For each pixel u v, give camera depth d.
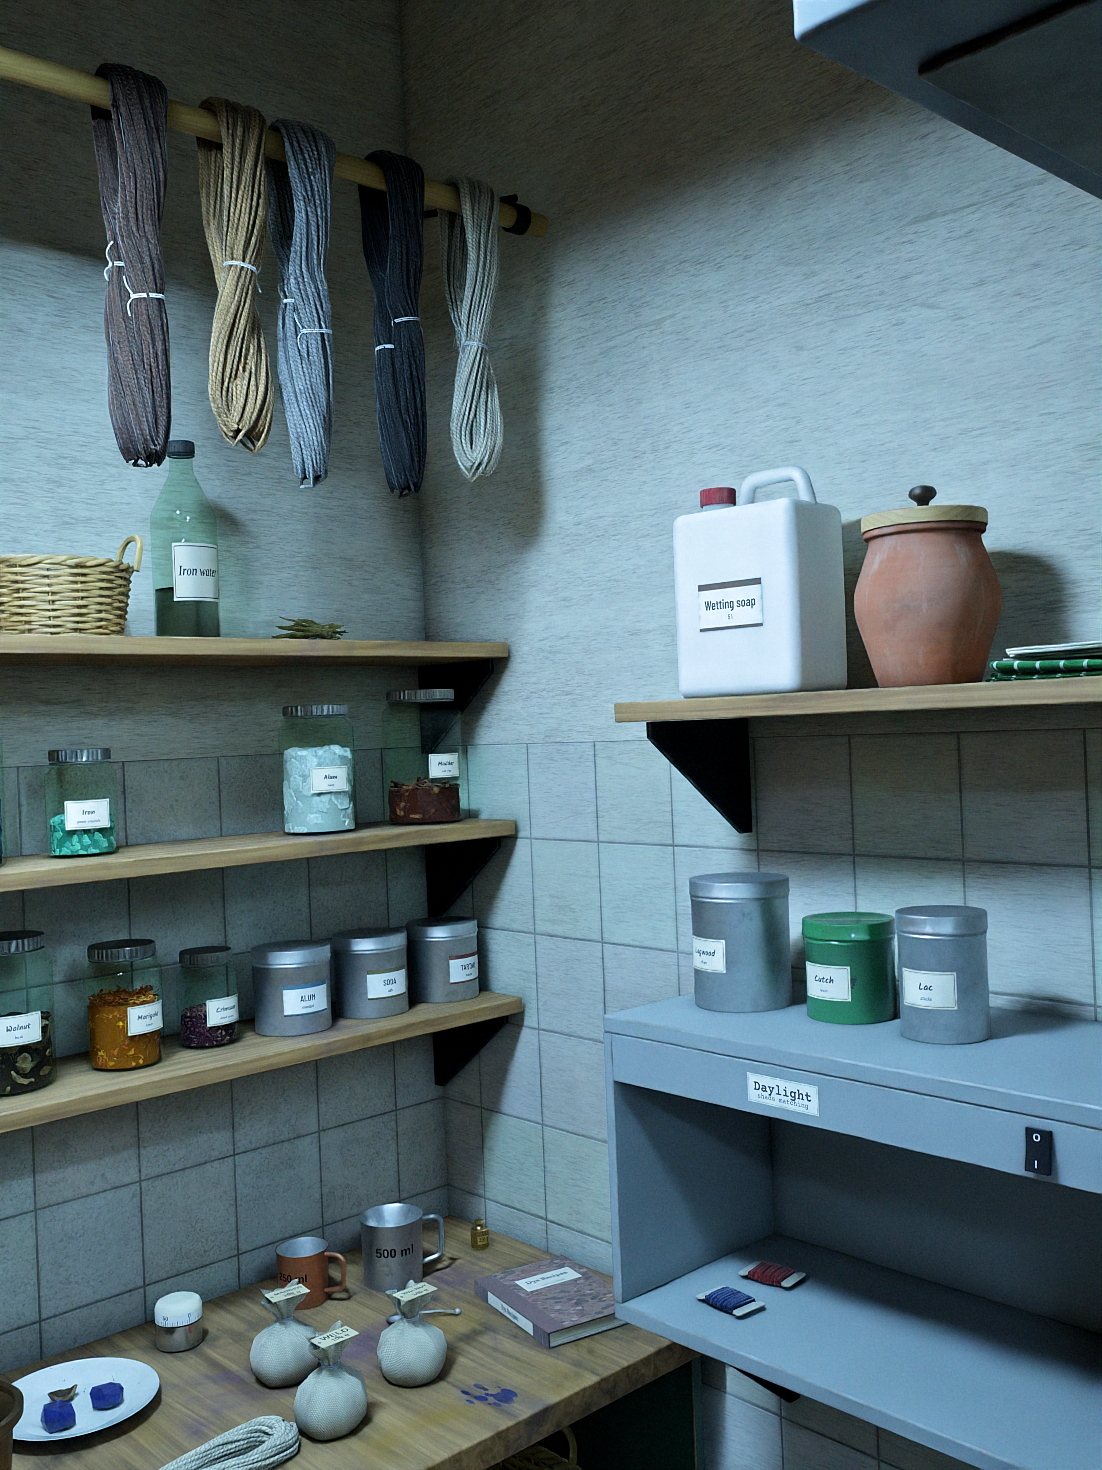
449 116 2.195
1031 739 1.488
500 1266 2.033
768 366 1.737
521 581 2.102
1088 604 1.436
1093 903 1.442
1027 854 1.496
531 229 1.975
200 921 1.989
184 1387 1.695
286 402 1.682
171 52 1.994
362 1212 2.015
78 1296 1.851
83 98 1.517
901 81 0.800
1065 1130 1.156
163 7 1.988
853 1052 1.348
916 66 0.782
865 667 1.643
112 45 1.932
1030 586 1.483
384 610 2.231
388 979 2.008
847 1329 1.474
